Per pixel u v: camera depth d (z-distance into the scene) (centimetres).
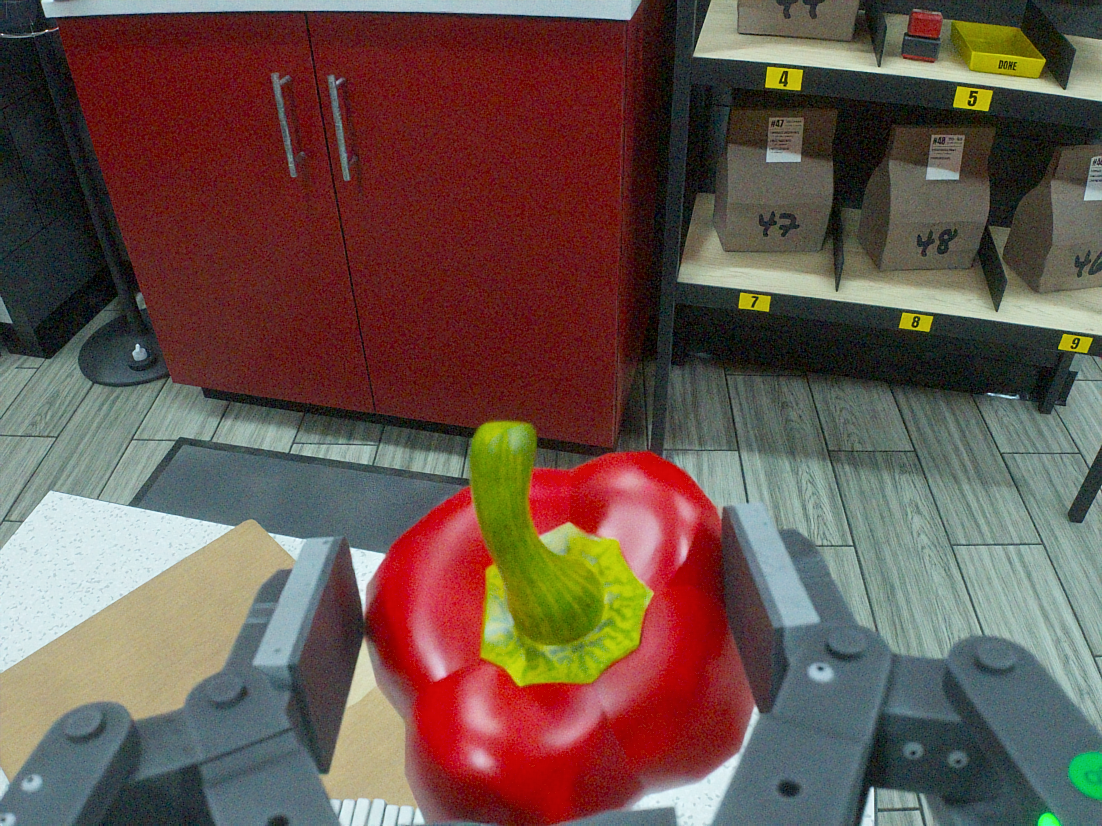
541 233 137.2
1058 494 162.2
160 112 139.2
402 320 155.1
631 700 14.0
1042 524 156.4
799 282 145.0
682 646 14.4
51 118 195.1
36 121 190.6
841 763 8.7
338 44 124.8
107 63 135.4
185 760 10.8
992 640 10.9
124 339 204.5
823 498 163.8
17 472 173.9
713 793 44.4
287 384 172.5
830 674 10.6
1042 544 152.8
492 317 149.9
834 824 8.0
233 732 10.6
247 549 57.9
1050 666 132.4
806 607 12.1
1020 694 9.9
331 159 137.6
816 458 172.4
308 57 127.2
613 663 14.3
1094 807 8.2
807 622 11.8
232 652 12.9
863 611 143.1
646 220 166.1
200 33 128.4
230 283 159.3
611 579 15.0
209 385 178.4
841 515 160.3
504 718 13.5
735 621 14.7
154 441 180.9
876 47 121.5
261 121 136.0
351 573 15.5
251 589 55.3
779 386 190.5
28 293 197.2
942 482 166.0
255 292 159.2
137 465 175.1
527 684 14.0
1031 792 8.7
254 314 162.8
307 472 172.0
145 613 53.7
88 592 55.5
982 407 183.2
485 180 133.6
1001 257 151.0
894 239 143.2
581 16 113.2
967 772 10.6
